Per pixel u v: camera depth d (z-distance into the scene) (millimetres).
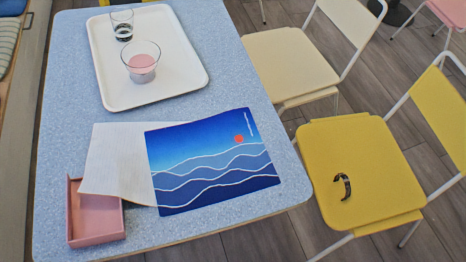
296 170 762
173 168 730
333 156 1098
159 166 729
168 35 1086
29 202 1230
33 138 1465
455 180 927
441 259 1210
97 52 983
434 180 1518
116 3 2343
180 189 693
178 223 635
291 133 1682
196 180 714
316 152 1105
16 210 1051
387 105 1895
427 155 1635
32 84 1520
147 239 601
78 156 720
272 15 2480
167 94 896
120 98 865
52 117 790
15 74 1299
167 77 944
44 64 1837
